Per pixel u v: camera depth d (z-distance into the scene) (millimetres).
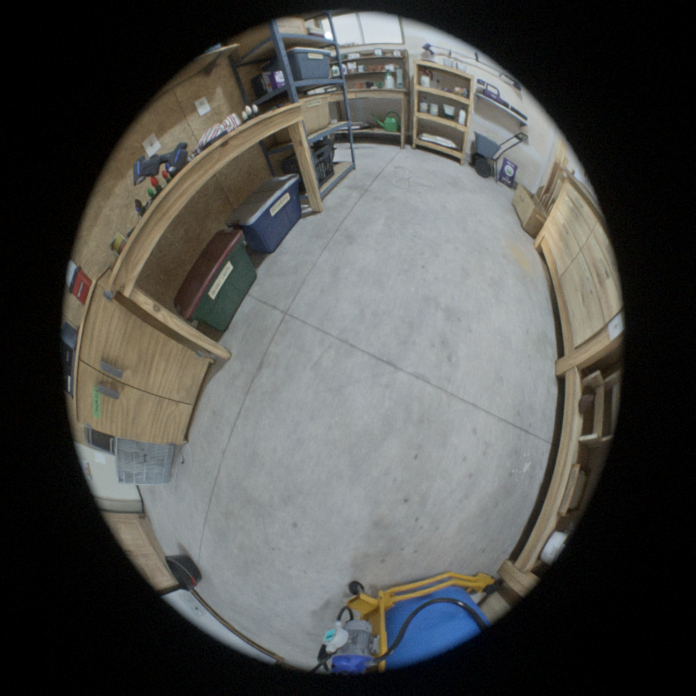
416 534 448
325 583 394
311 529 518
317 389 722
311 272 943
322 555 464
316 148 1046
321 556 462
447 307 750
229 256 724
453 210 998
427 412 620
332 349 771
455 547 370
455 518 434
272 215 881
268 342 837
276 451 655
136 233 188
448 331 712
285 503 570
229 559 433
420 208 1030
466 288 767
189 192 326
